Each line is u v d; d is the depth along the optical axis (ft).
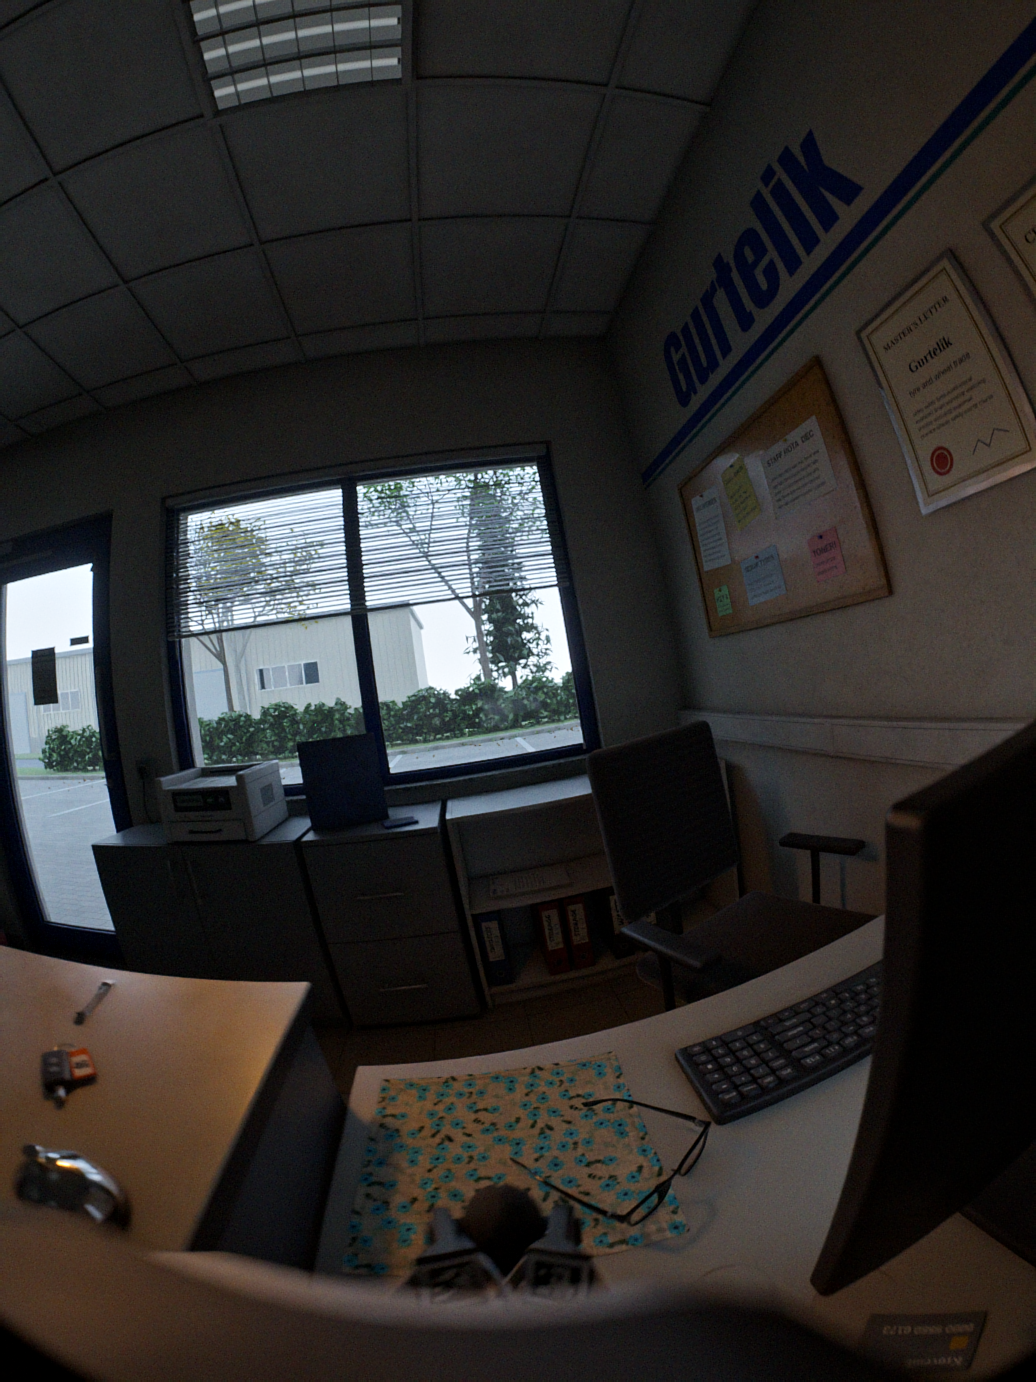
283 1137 0.810
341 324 6.527
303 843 4.757
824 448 3.647
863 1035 1.127
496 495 7.373
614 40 2.748
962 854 0.314
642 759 4.048
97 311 4.434
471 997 4.709
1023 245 1.444
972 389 2.159
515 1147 1.035
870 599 3.393
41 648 5.944
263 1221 0.483
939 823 0.318
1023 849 0.328
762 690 5.162
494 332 7.504
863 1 1.313
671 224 5.081
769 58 2.468
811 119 2.480
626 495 7.573
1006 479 2.077
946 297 2.112
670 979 2.772
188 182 3.316
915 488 2.809
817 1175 0.654
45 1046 0.662
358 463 7.055
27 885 5.053
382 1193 0.797
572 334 7.852
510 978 5.114
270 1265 0.365
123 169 2.745
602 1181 0.845
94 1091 0.580
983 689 2.441
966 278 1.916
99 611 6.191
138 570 6.234
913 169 1.913
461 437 7.328
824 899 4.099
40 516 6.004
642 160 4.361
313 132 3.313
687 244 4.892
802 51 2.120
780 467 4.278
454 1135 1.101
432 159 4.057
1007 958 0.308
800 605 4.312
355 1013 4.455
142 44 1.536
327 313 6.207
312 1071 1.188
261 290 5.357
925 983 0.294
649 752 4.102
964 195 1.669
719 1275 0.409
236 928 4.423
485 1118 1.191
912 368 2.574
